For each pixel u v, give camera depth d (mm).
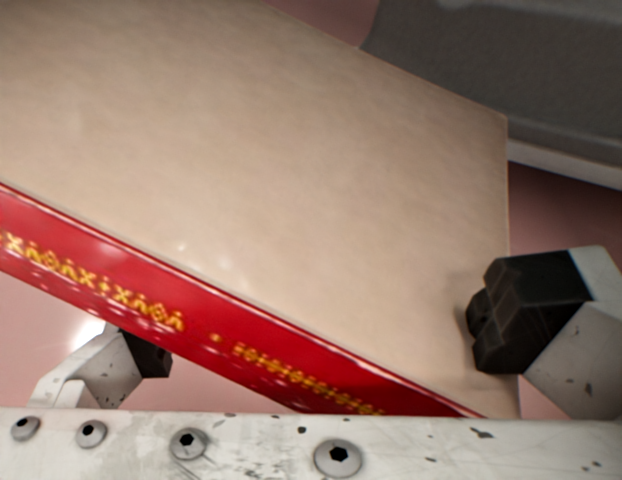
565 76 210
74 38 91
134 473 54
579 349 61
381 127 107
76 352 88
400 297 78
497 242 95
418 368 71
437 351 74
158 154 80
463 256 90
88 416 65
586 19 190
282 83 105
